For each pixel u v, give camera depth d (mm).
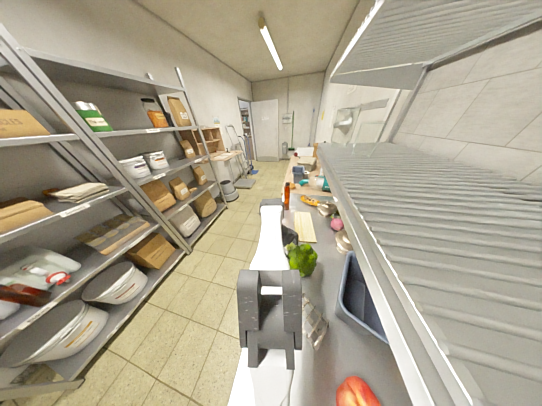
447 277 158
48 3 780
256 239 1695
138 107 1252
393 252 190
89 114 784
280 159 4980
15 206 627
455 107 379
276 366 152
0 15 663
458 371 74
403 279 112
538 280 105
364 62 443
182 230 1527
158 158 1213
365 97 962
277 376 150
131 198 1265
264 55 2266
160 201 1258
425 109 472
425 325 91
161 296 1184
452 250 131
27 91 745
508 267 164
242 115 5689
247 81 3511
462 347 78
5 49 510
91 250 938
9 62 521
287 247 560
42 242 834
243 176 3687
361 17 1193
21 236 767
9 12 682
